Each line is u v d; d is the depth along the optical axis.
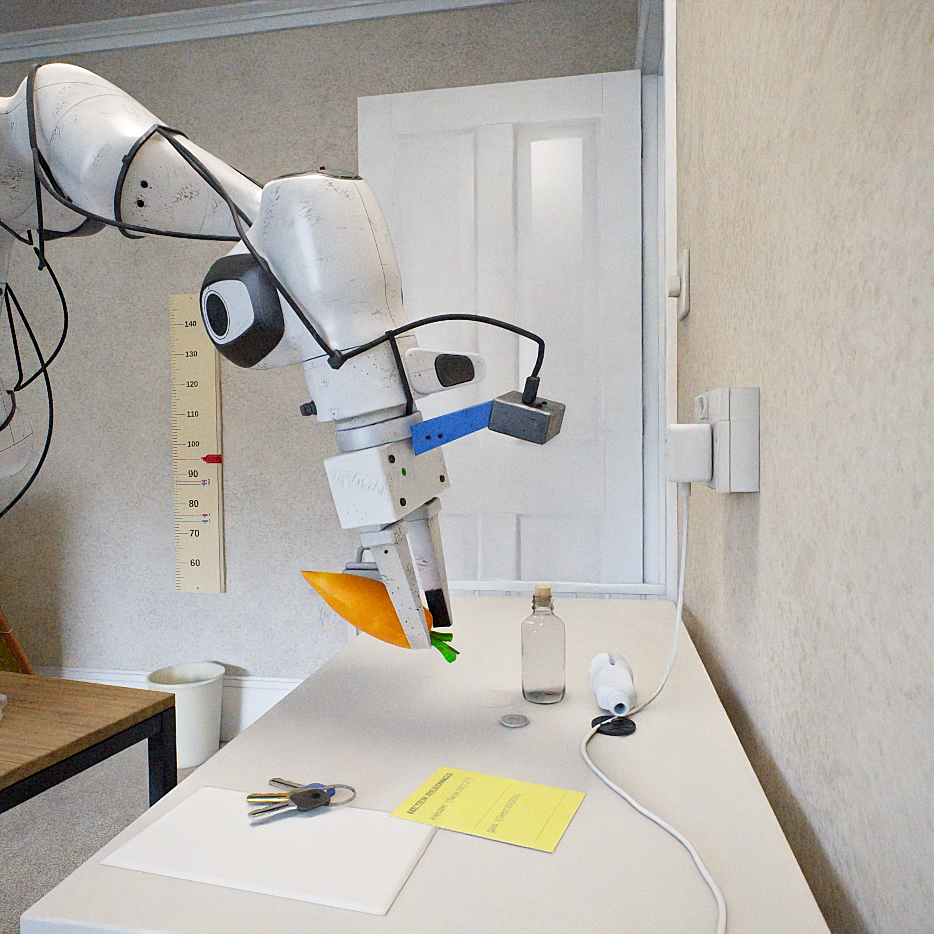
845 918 0.393
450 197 2.060
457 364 0.549
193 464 2.464
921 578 0.298
